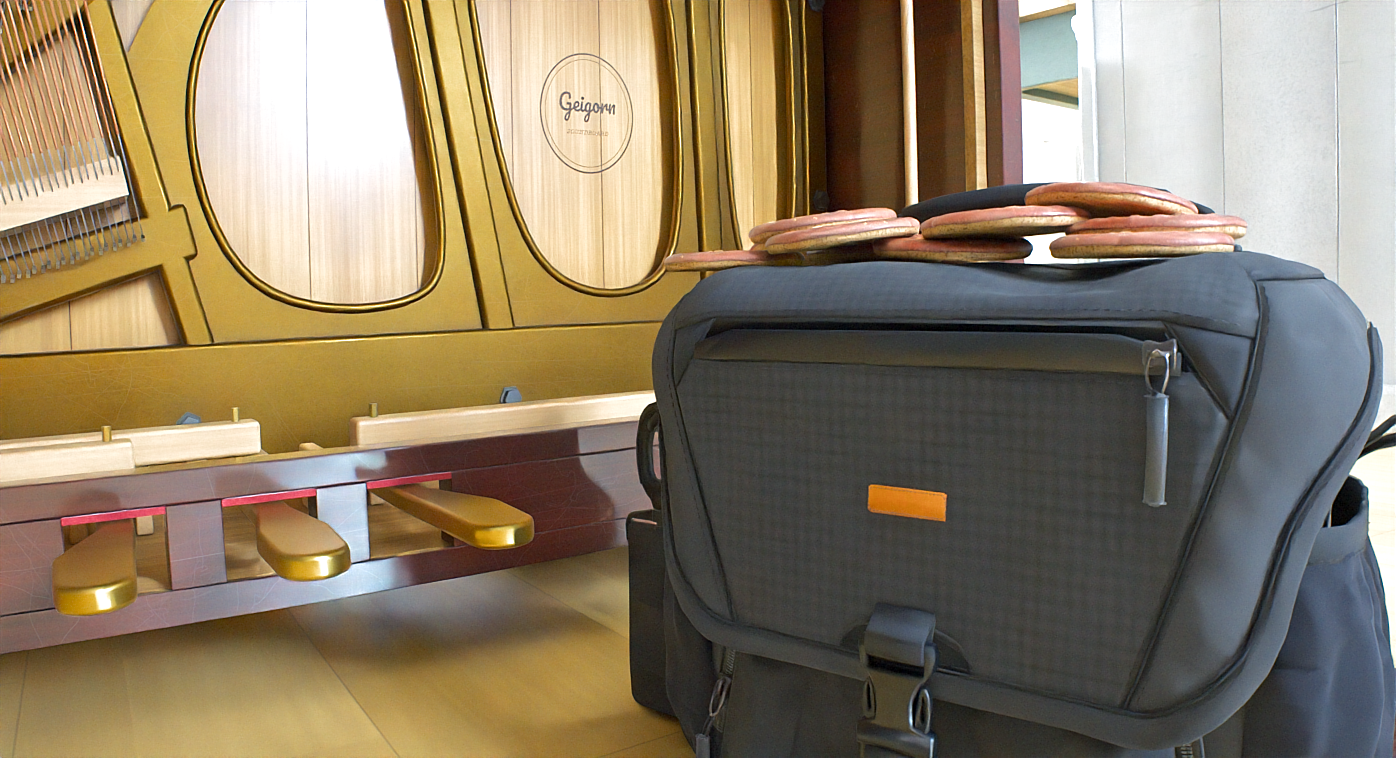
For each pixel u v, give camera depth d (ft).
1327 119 4.671
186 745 1.604
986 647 1.045
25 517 1.472
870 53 3.305
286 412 2.453
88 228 2.242
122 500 1.561
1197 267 0.922
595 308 3.007
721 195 3.263
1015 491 1.013
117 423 2.213
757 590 1.253
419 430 2.077
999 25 2.838
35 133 2.011
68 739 1.604
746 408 1.242
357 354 2.556
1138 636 0.931
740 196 3.400
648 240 3.191
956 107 3.003
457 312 2.749
